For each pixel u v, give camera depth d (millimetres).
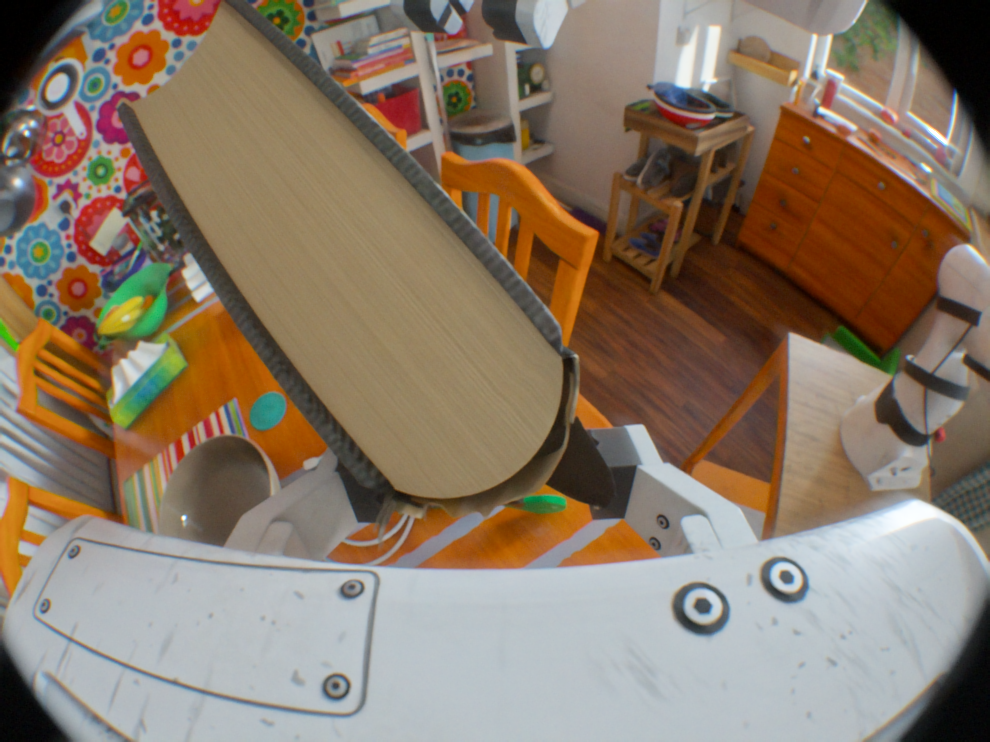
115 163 932
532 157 1925
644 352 1568
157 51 770
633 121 1259
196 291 903
